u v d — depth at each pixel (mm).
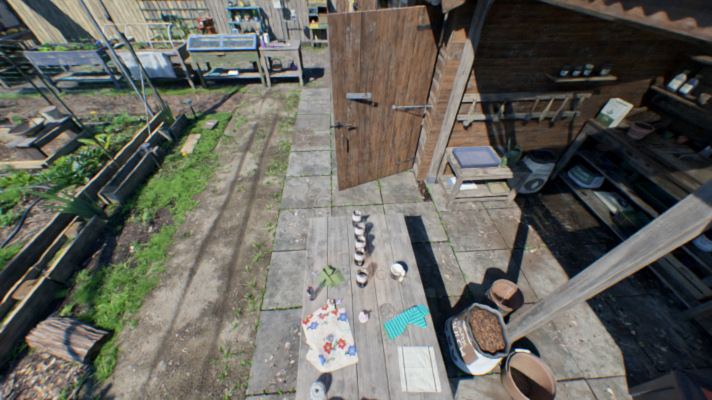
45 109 3606
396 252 1743
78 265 2520
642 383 1735
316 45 7722
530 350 2001
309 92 5418
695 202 822
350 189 3293
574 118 2887
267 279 2416
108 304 2218
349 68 2221
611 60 2439
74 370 1896
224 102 5091
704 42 789
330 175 3488
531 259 2576
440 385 1220
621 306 2246
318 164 3666
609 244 2704
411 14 2132
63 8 6663
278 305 2243
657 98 2714
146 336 2065
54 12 6708
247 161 3712
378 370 1262
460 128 2873
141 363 1937
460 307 2235
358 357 1301
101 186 3222
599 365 1931
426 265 2525
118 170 3269
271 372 1893
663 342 2043
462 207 3078
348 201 3144
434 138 2948
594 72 2486
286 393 1806
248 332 2089
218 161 3715
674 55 2449
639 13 745
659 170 2233
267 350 1995
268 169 3587
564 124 2938
